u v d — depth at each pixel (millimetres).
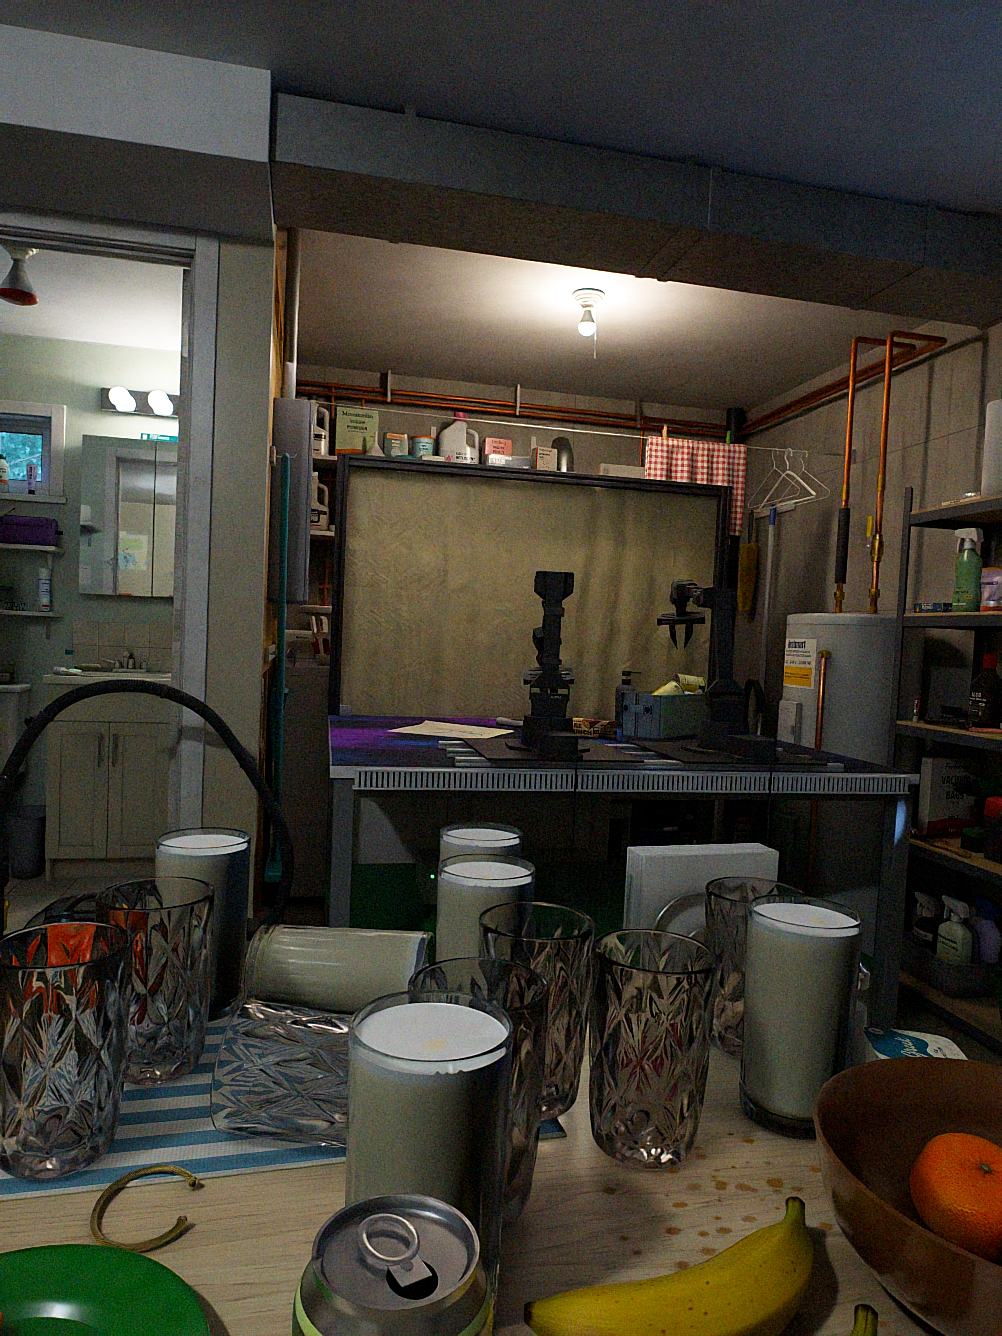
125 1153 521
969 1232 442
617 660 3326
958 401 2983
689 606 3364
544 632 2183
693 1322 376
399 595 3145
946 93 1858
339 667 3065
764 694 4189
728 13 1654
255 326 2288
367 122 1975
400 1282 271
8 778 1946
